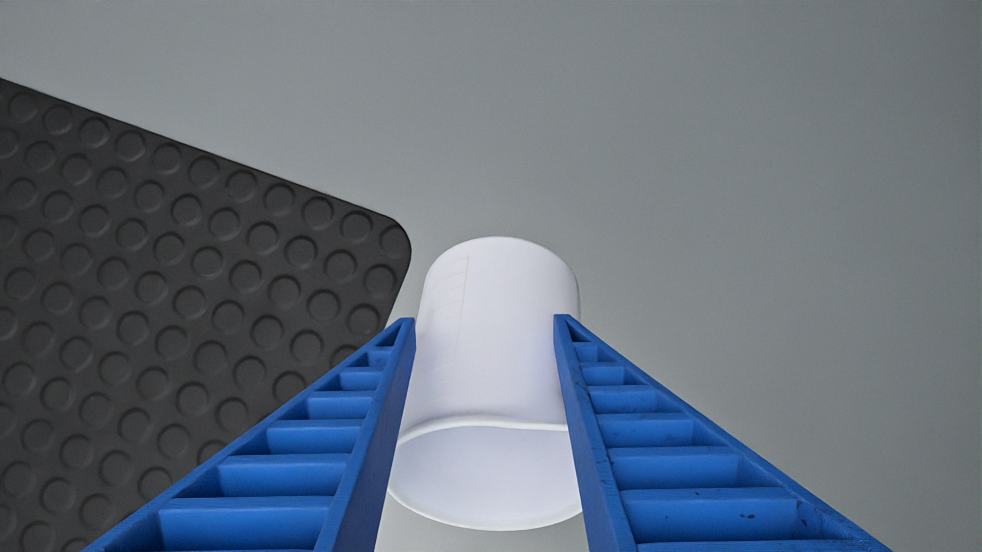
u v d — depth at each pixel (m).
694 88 0.482
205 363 0.460
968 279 0.453
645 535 0.108
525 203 0.473
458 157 0.480
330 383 0.155
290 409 0.141
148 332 0.465
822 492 0.434
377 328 0.460
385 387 0.150
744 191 0.468
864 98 0.476
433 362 0.193
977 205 0.461
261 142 0.488
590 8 0.496
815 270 0.457
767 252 0.461
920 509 0.430
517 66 0.490
